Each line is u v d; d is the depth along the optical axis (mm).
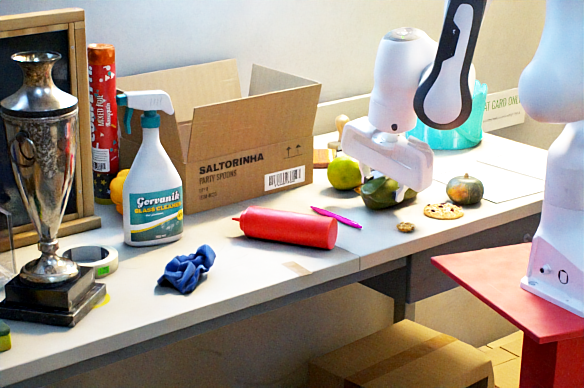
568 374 1985
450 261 2057
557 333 1793
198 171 2217
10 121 1697
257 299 1917
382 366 2710
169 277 1891
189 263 1912
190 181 2211
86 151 2120
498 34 3082
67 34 2040
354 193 2357
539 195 2358
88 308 1814
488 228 2254
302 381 2951
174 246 2079
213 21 2488
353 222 2174
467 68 2008
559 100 1784
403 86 2117
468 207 2287
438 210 2235
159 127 2218
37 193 1735
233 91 2518
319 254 2052
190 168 2203
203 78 2470
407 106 2141
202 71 2468
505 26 3091
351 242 2107
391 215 2240
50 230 1779
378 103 2148
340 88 2772
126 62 2377
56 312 1772
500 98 3150
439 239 2170
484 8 1978
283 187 2365
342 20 2720
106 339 1743
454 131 2625
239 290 1903
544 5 3170
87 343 1723
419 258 2210
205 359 2724
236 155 2266
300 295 2042
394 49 2091
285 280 1947
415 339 2844
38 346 1708
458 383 2680
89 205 2154
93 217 2154
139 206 2043
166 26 2416
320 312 2927
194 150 2192
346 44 2748
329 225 2047
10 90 2019
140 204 2043
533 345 2024
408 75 2108
